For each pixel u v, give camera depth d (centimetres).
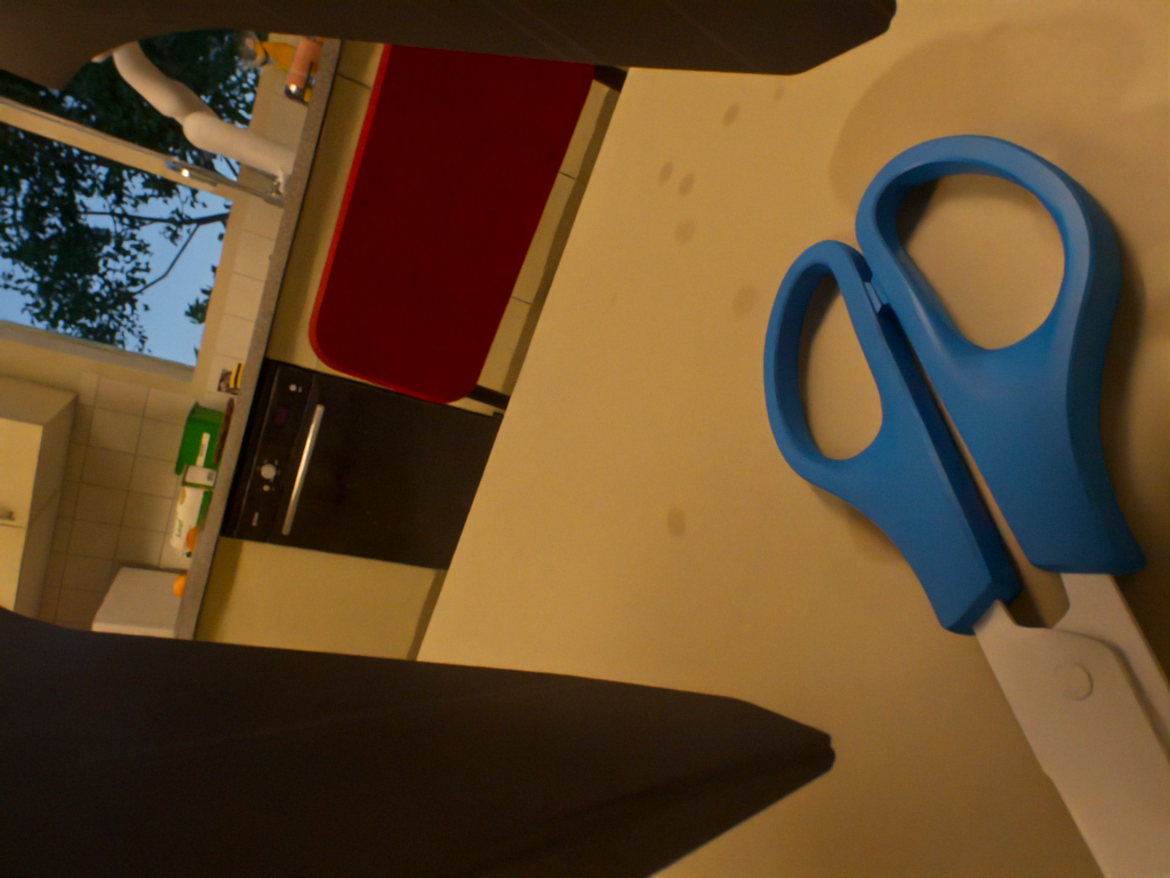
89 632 7.6
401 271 73.4
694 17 6.8
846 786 10.0
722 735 5.8
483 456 228.4
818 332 12.8
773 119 15.7
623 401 19.1
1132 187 8.4
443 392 80.3
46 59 9.7
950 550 8.6
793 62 7.3
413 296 74.8
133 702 5.7
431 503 228.9
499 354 217.7
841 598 10.9
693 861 12.5
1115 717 6.9
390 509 224.9
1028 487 7.9
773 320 12.9
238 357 246.8
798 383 12.7
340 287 73.4
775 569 12.3
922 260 11.0
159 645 7.3
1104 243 8.0
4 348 223.2
